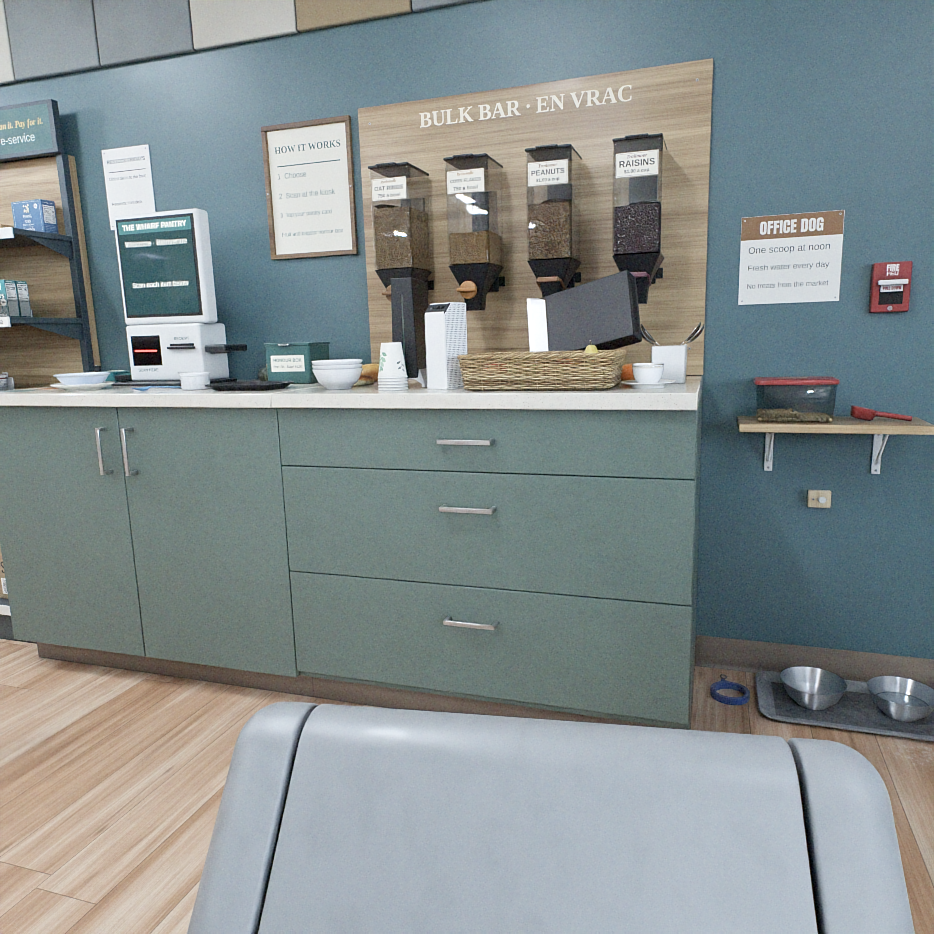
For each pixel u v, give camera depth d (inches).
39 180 108.06
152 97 101.13
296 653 81.29
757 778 13.93
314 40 92.30
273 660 82.49
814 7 74.90
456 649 74.74
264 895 14.50
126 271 95.73
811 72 75.97
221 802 15.60
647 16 79.86
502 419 68.72
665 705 68.69
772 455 83.62
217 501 80.99
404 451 72.58
